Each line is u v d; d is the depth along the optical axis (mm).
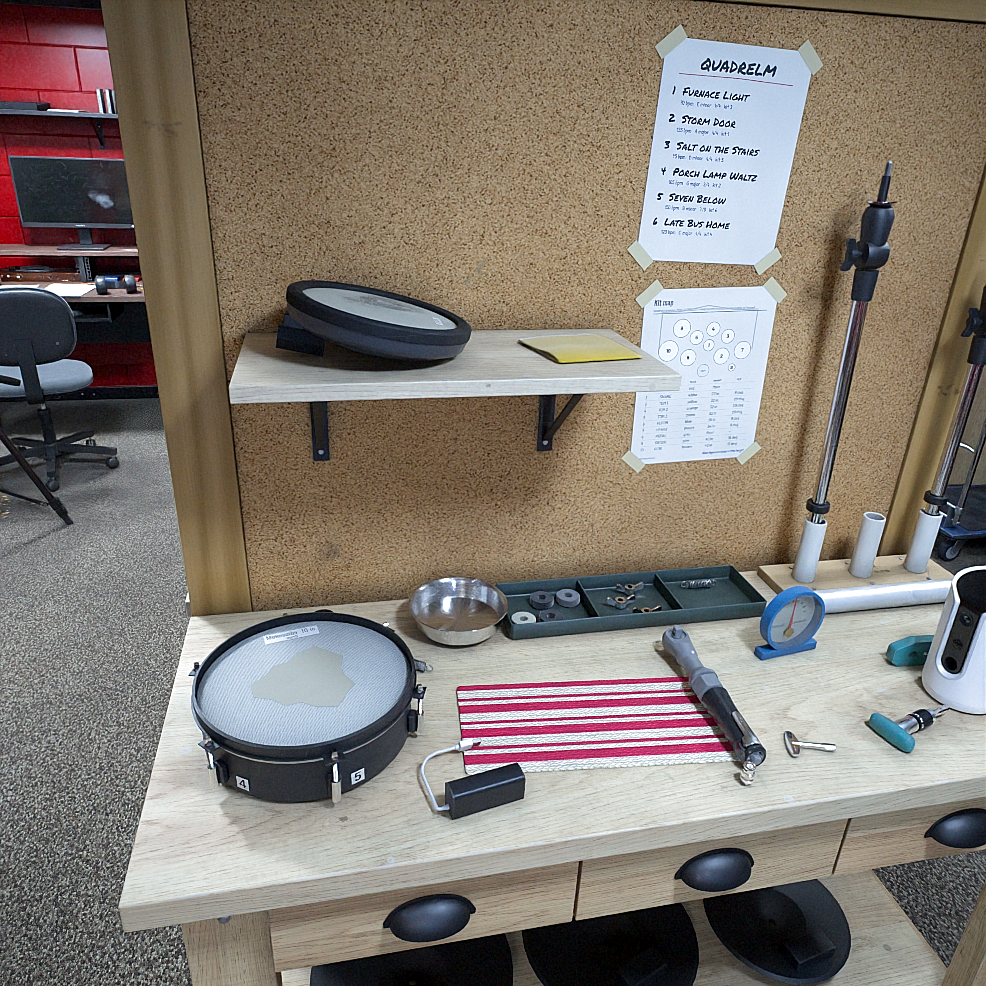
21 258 4184
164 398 1047
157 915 750
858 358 1255
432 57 951
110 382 4545
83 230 3975
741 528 1349
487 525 1241
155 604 2627
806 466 1323
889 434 1331
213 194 964
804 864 968
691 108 1039
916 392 1307
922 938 1408
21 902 1606
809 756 953
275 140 953
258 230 991
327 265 1026
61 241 4190
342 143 970
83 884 1649
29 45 3809
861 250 1077
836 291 1197
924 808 971
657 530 1314
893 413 1315
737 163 1082
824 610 1130
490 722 984
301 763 830
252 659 965
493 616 1186
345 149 973
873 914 1429
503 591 1251
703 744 961
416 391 864
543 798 876
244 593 1194
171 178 941
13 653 2357
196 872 773
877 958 1350
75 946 1524
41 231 4151
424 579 1259
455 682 1058
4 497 3332
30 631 2462
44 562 2852
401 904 846
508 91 984
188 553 1147
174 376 1038
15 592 2663
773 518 1355
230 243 991
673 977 1269
